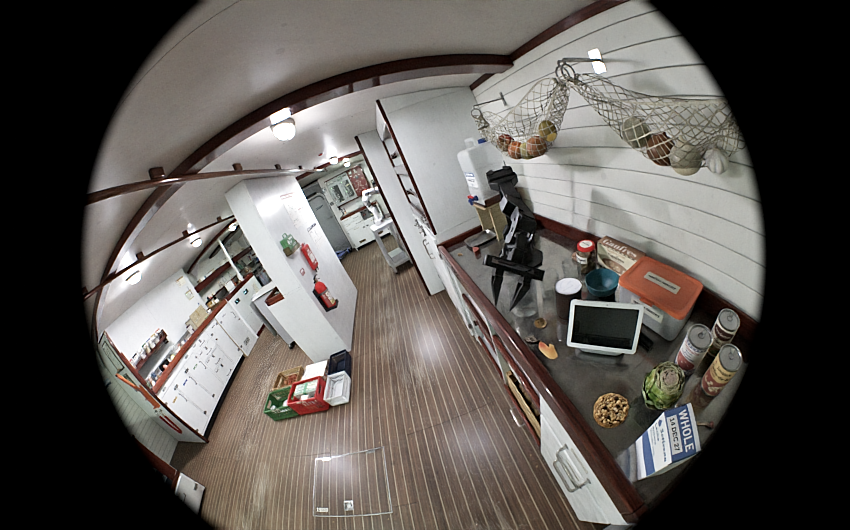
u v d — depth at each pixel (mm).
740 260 200
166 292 2214
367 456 1208
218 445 1399
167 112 284
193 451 1272
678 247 422
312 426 1550
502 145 845
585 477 323
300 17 274
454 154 1290
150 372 1388
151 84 159
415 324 2362
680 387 222
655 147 256
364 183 5319
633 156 476
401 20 407
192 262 3085
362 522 751
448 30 496
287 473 1124
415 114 1166
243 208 1634
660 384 253
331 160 2854
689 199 335
